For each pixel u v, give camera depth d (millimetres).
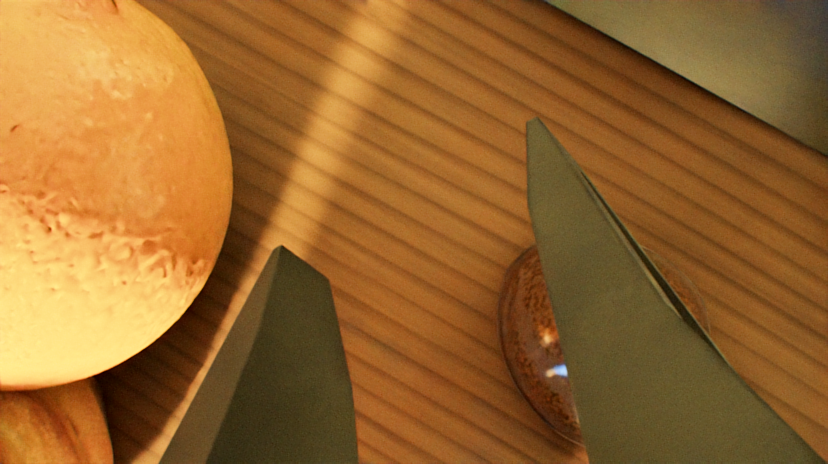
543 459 208
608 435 73
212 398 112
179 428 112
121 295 166
